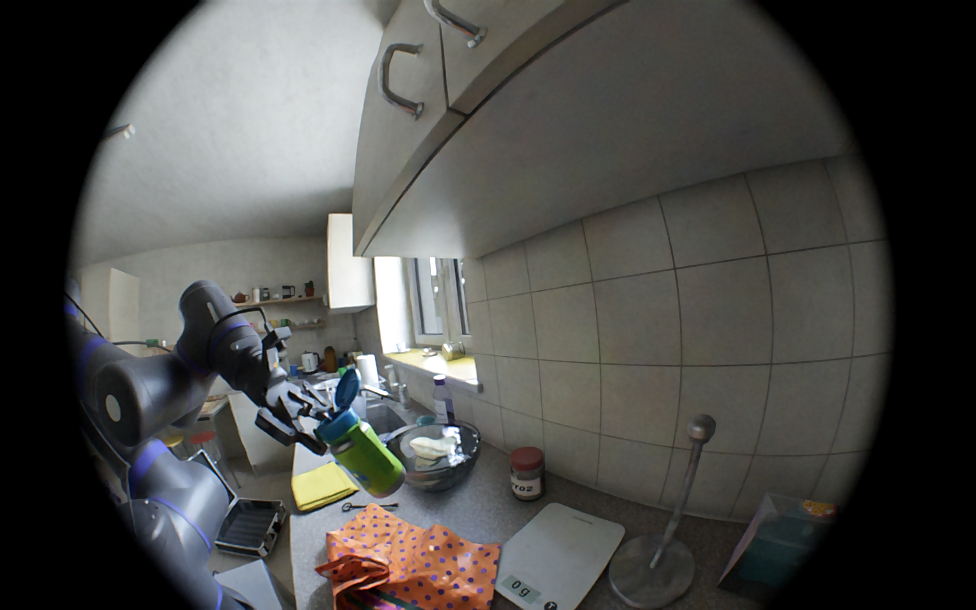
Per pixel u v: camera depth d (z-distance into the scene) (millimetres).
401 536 315
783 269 142
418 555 249
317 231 2276
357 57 557
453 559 250
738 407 198
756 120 74
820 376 89
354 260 1559
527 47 82
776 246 146
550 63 92
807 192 85
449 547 271
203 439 992
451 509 403
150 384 87
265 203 1391
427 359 1186
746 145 112
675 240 273
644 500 304
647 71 81
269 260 1994
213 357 202
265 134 755
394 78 240
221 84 308
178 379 143
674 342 289
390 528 334
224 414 1480
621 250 348
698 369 257
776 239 145
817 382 92
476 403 726
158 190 499
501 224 404
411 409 1022
